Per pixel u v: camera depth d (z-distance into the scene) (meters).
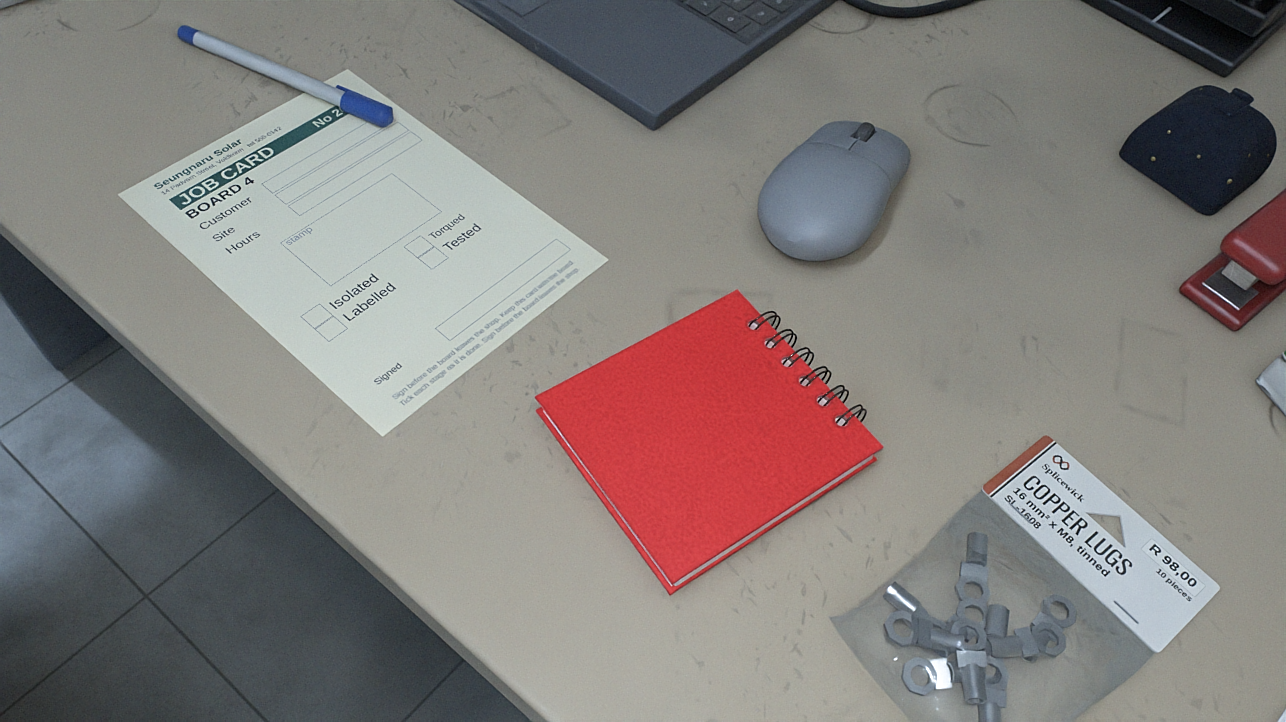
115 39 0.574
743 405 0.436
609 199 0.526
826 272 0.507
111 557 1.156
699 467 0.417
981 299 0.504
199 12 0.594
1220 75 0.627
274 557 1.171
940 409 0.462
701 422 0.430
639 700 0.373
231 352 0.452
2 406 1.263
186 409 1.280
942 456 0.446
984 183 0.555
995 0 0.661
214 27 0.587
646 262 0.502
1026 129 0.585
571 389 0.436
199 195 0.506
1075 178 0.563
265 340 0.457
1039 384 0.474
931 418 0.458
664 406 0.434
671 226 0.518
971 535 0.412
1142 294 0.514
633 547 0.410
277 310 0.467
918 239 0.525
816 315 0.490
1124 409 0.469
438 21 0.605
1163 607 0.409
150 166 0.517
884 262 0.514
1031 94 0.605
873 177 0.498
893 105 0.589
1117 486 0.444
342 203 0.510
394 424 0.435
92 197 0.501
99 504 1.194
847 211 0.486
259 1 0.604
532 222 0.512
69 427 1.252
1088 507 0.434
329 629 1.125
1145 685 0.391
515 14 0.594
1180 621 0.406
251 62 0.558
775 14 0.611
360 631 1.126
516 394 0.450
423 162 0.532
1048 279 0.515
